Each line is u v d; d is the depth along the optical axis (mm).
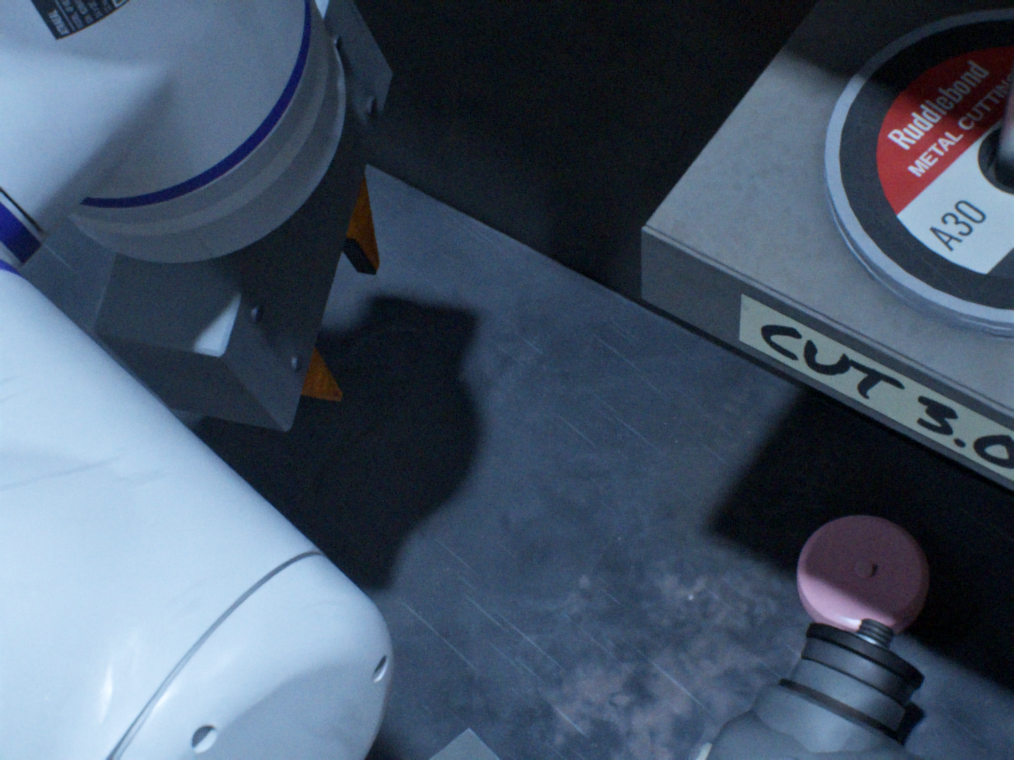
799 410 1105
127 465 601
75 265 1159
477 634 1054
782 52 833
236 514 602
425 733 1032
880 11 840
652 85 1022
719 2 958
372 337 1133
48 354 624
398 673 1046
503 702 1038
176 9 667
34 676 552
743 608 1056
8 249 680
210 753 574
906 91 811
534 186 1123
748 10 951
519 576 1068
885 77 815
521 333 1131
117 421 613
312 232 859
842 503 1079
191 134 713
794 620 1052
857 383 791
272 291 834
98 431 607
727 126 818
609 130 1062
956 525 1072
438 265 1151
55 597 563
